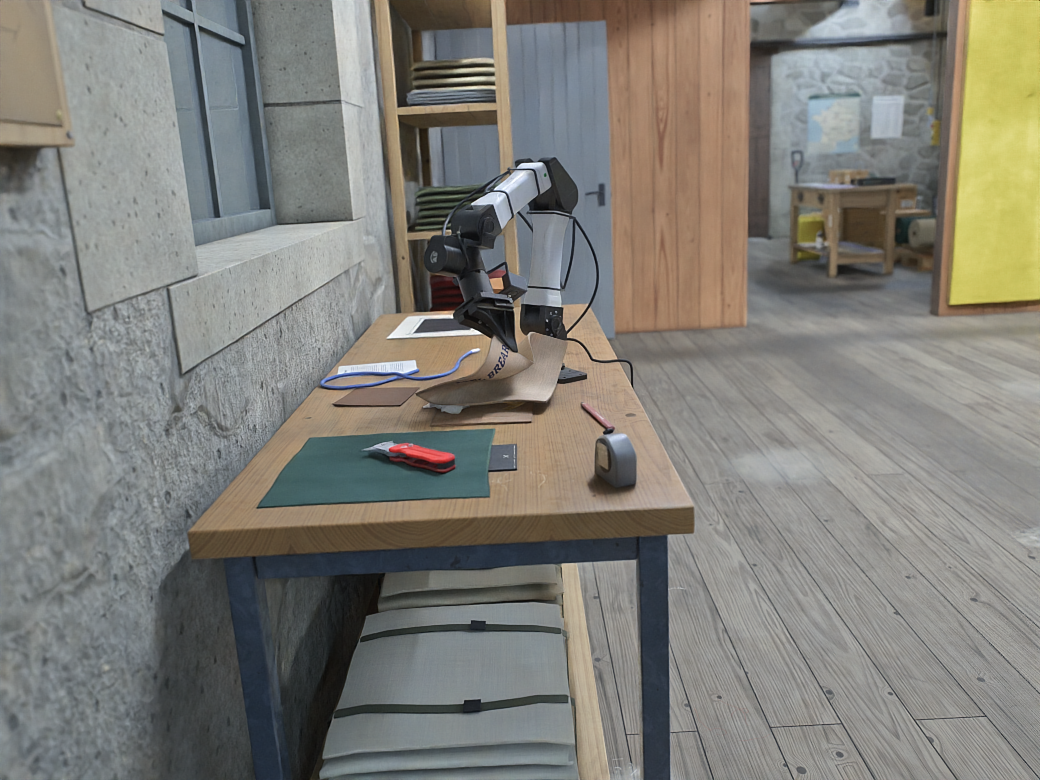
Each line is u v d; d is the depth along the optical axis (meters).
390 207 3.346
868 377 4.858
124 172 1.080
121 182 1.070
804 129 12.347
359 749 1.356
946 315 6.429
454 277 1.664
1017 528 2.888
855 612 2.421
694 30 5.930
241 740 1.399
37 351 0.872
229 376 1.432
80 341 0.957
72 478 0.926
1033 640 2.242
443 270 1.584
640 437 1.432
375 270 2.925
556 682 1.508
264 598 1.231
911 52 12.110
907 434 3.875
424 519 1.145
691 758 1.871
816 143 12.393
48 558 0.872
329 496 1.240
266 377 1.635
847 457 3.628
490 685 1.511
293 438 1.526
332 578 2.080
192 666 1.218
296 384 1.846
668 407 4.483
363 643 1.671
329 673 2.002
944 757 1.833
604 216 6.022
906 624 2.347
